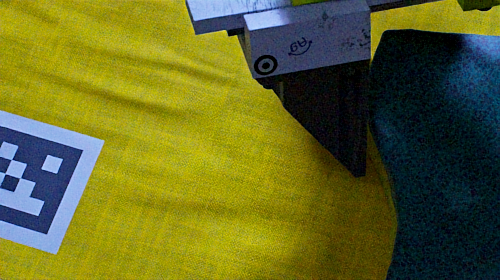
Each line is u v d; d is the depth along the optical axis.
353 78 0.521
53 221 0.562
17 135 0.579
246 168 0.569
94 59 0.593
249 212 0.560
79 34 0.599
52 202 0.565
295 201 0.561
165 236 0.557
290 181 0.565
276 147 0.572
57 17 0.603
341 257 0.550
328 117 0.525
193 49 0.594
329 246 0.553
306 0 0.497
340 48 0.501
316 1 0.498
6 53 0.596
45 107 0.584
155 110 0.582
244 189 0.565
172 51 0.594
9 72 0.592
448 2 0.599
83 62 0.593
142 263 0.553
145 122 0.579
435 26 0.594
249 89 0.584
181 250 0.554
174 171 0.569
